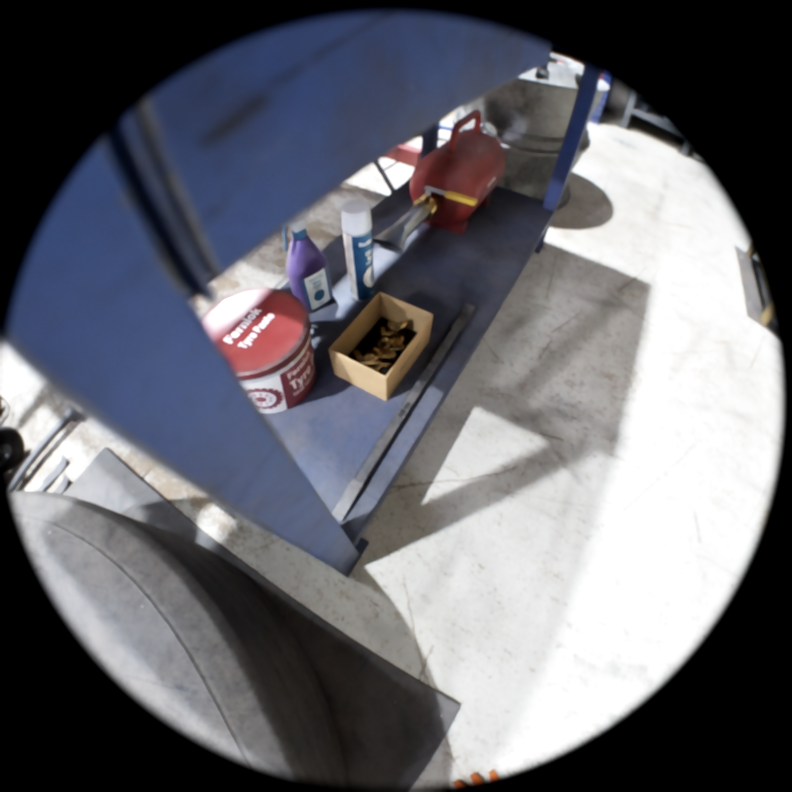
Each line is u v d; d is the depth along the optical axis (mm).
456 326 827
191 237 100
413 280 931
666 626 627
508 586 688
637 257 1260
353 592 685
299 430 699
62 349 78
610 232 1344
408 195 1165
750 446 838
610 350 1011
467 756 527
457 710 566
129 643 365
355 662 611
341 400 735
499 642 634
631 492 785
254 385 609
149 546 448
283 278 1176
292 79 97
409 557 721
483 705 576
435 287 917
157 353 105
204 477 155
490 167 932
